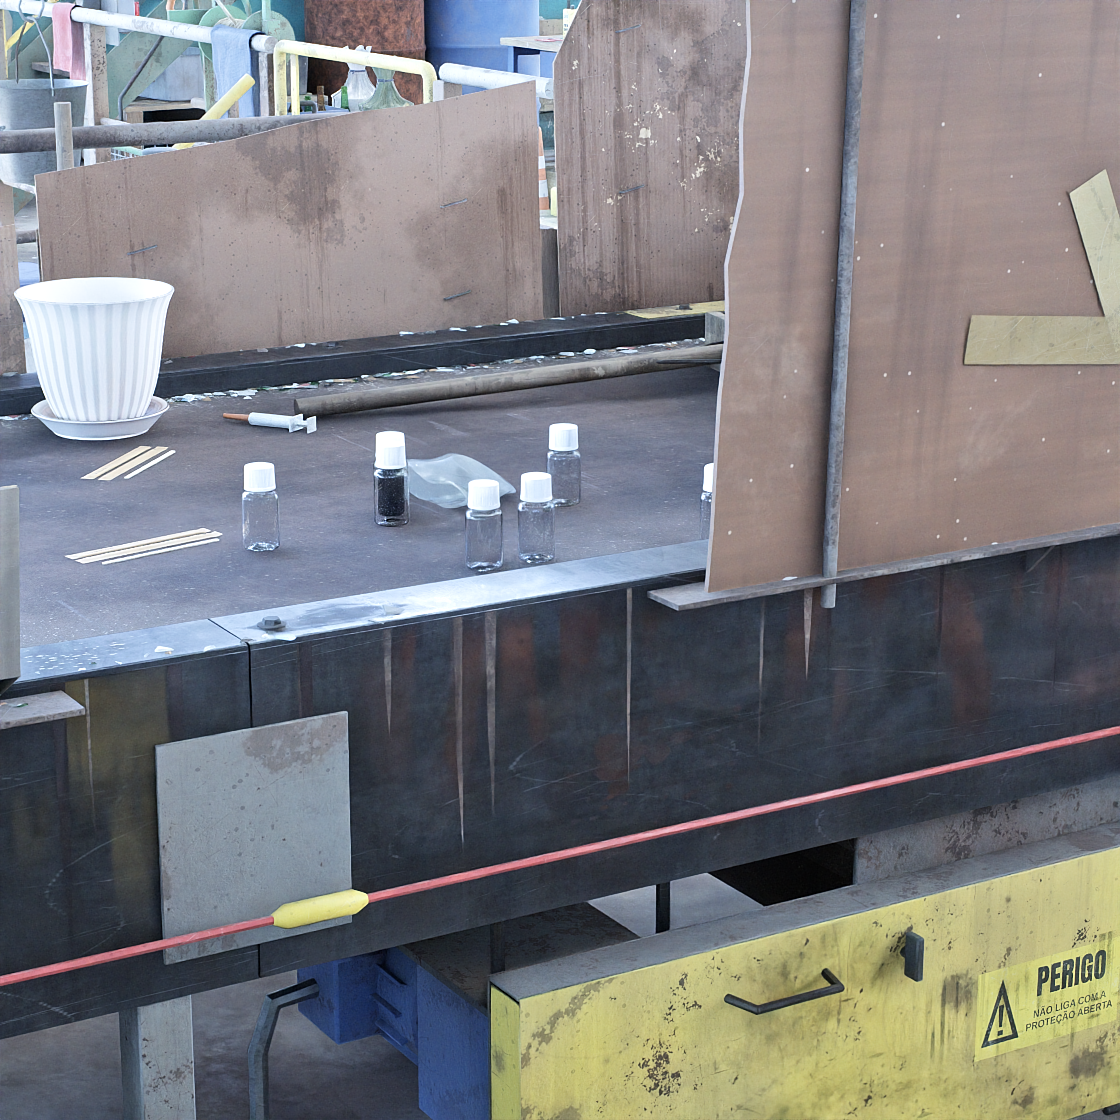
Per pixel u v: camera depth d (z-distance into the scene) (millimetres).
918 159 2386
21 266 4677
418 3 12094
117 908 2208
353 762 2296
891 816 2644
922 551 2533
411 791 2335
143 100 11514
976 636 2646
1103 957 2815
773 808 2493
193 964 2260
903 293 2424
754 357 2355
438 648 2315
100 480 2926
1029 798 2791
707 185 3869
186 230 3453
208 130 4944
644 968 2489
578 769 2426
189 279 3467
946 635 2625
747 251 2316
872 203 2373
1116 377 2599
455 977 2572
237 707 2223
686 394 3387
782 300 2352
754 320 2342
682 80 3814
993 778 2706
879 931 2635
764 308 2344
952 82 2380
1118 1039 2858
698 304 3835
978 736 2681
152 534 2699
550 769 2409
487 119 3659
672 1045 2528
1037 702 2713
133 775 2187
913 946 2637
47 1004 2195
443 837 2365
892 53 2335
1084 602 2715
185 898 2235
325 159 3541
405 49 12055
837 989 2568
